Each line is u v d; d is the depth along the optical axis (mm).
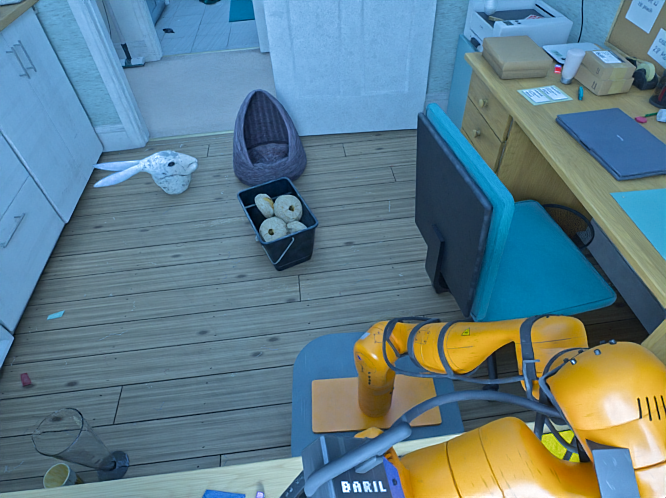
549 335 524
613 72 1323
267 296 1779
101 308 1764
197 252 1973
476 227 875
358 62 2306
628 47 1531
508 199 793
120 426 1414
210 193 2276
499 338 598
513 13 1919
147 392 1496
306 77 2362
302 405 1139
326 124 2578
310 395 1158
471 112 1726
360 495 207
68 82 2209
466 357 662
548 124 1259
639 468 235
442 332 699
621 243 916
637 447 233
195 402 1465
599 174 1083
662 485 227
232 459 1330
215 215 2150
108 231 2100
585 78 1412
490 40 1561
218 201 2226
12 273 1647
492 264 919
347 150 2513
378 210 2130
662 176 1068
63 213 2042
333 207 2158
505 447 267
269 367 1551
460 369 685
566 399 264
